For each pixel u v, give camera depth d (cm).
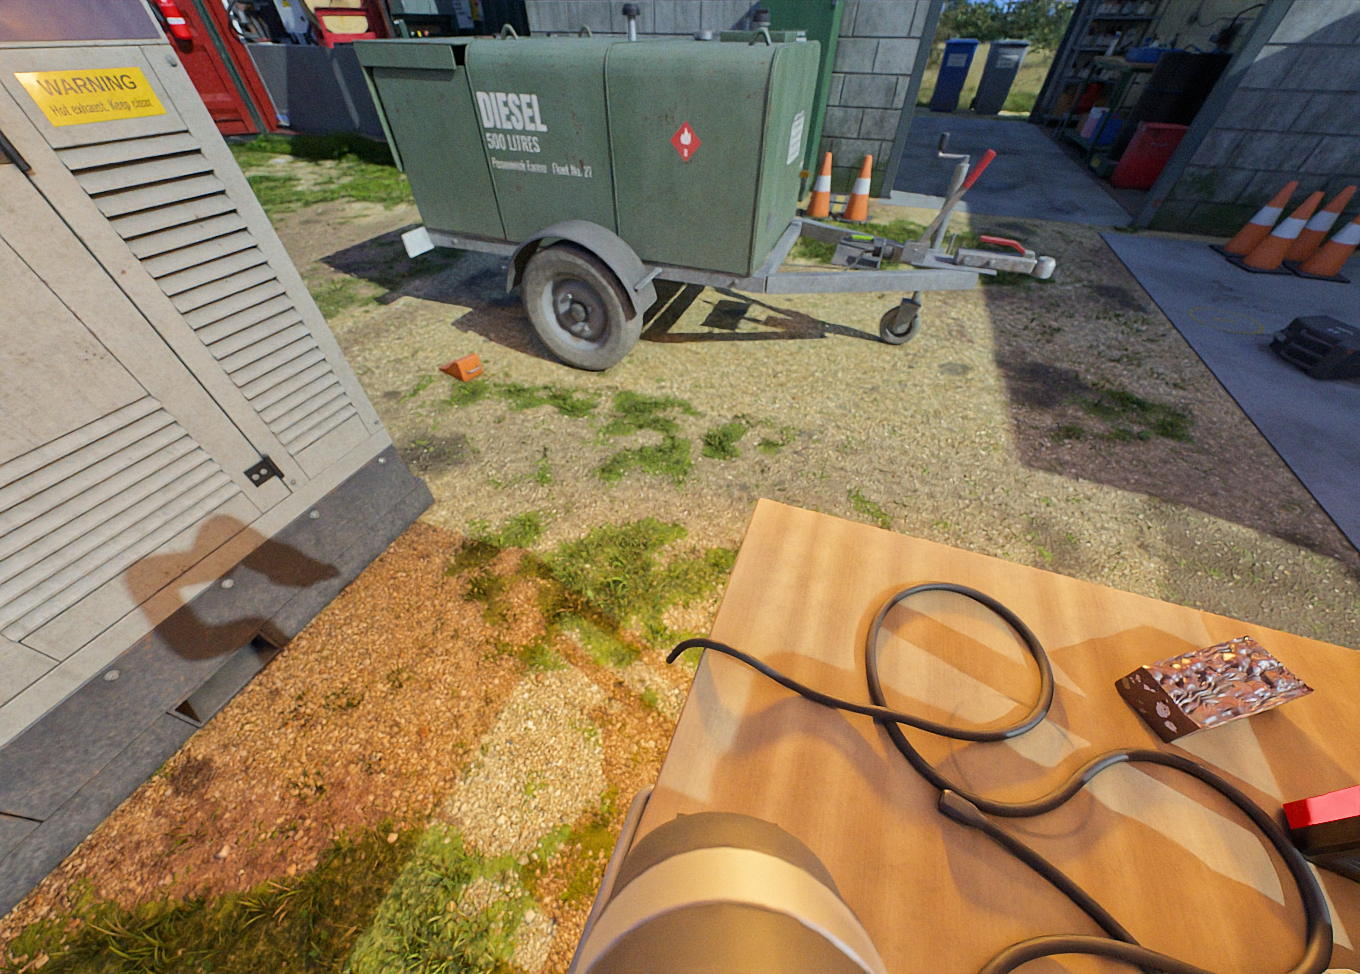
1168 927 25.4
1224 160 355.4
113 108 76.0
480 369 225.6
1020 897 26.2
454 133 195.9
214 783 104.7
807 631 37.6
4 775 83.5
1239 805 29.3
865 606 39.2
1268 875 26.9
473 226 222.2
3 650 79.7
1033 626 38.0
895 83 403.5
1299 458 185.7
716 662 35.7
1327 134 331.5
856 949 9.6
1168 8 696.2
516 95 178.2
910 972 24.1
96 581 88.1
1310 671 35.5
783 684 33.8
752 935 8.7
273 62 574.2
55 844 93.1
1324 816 26.7
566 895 89.0
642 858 14.5
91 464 84.7
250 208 95.8
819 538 44.4
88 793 96.0
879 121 423.1
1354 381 226.6
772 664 35.6
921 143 676.1
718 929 8.8
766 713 33.1
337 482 128.7
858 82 410.7
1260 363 238.2
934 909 25.8
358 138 564.1
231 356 99.8
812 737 32.0
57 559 83.0
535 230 212.6
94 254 78.1
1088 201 458.0
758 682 34.6
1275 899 26.2
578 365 227.1
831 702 33.0
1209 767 30.9
